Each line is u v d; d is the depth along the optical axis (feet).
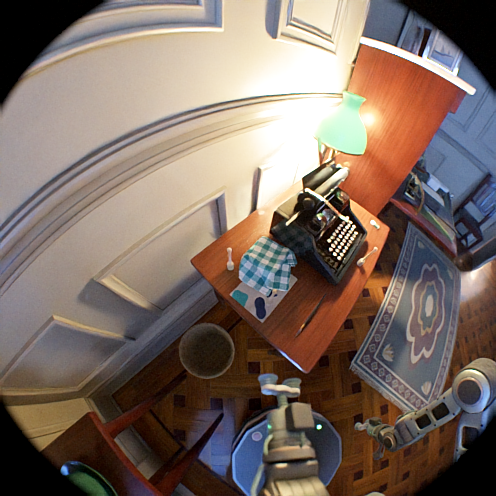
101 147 0.704
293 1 0.583
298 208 1.765
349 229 2.159
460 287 4.315
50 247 0.738
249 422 2.223
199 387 2.898
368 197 2.687
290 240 1.844
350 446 2.236
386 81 1.339
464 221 4.418
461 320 3.659
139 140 0.800
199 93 0.902
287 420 0.572
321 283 1.811
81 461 0.460
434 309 3.878
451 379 2.713
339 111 1.548
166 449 2.106
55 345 1.053
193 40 0.590
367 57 1.260
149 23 0.373
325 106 1.942
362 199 2.800
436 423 0.588
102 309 1.421
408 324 3.666
